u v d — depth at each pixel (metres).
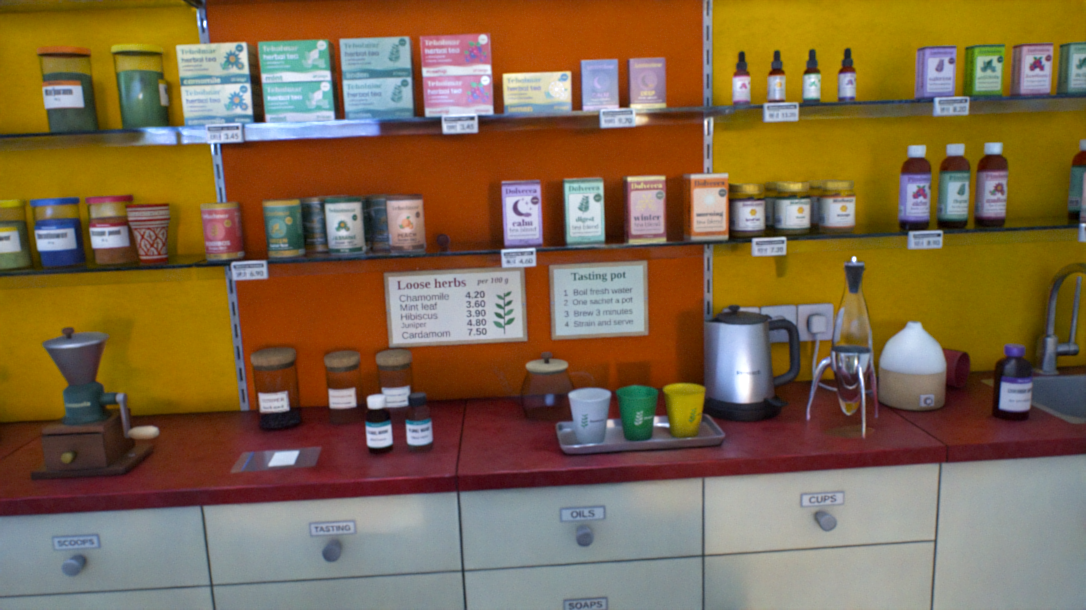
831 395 1.744
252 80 1.522
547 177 1.745
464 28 1.680
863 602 1.497
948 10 1.724
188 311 1.758
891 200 1.794
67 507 1.364
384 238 1.657
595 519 1.437
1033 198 1.810
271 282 1.756
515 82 1.530
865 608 1.500
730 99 1.735
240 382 1.792
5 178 1.687
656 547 1.455
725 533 1.457
